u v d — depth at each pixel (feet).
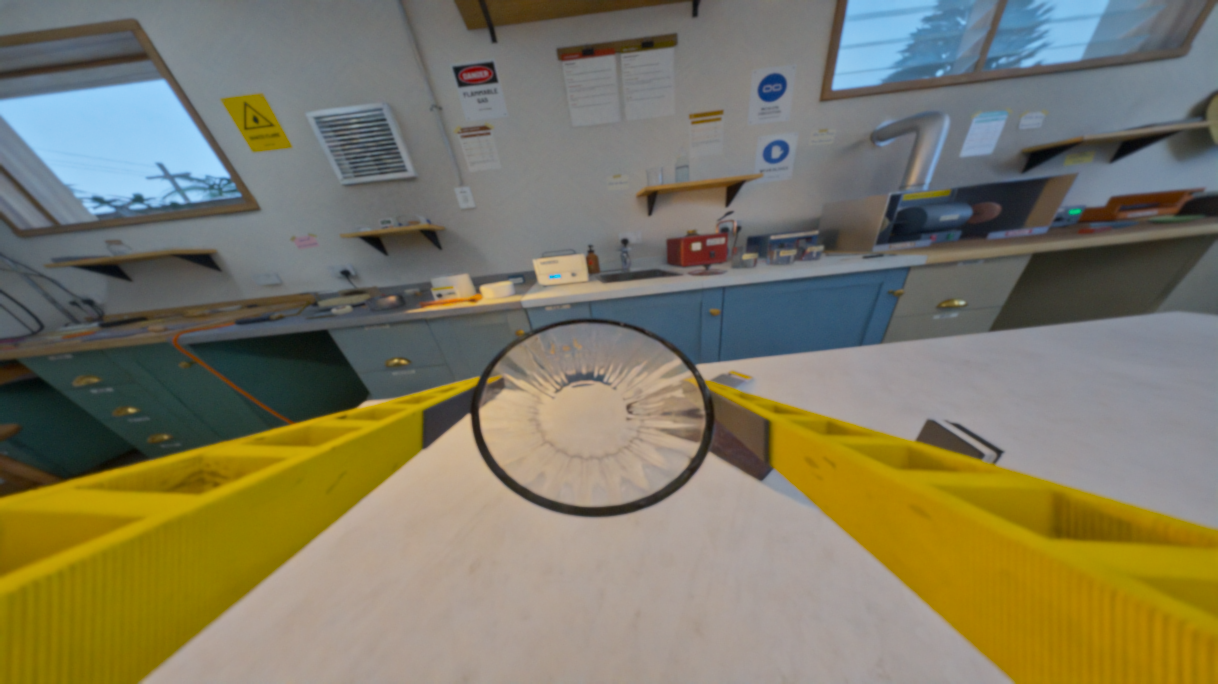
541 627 0.707
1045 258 3.942
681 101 3.684
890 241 3.876
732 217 4.375
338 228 4.274
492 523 0.995
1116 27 3.921
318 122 3.643
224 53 3.339
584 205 4.231
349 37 3.308
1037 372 1.492
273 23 3.235
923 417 1.265
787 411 0.189
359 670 0.668
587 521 0.964
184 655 0.731
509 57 3.433
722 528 0.893
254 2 3.154
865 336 3.296
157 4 3.138
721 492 1.015
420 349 3.192
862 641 0.625
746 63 3.527
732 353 3.349
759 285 2.959
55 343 3.094
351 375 5.071
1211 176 4.312
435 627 0.731
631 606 0.728
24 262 4.363
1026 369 1.528
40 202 4.281
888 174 4.162
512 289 3.174
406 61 3.421
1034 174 4.223
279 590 0.858
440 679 0.639
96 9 3.141
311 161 3.866
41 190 4.346
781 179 4.143
